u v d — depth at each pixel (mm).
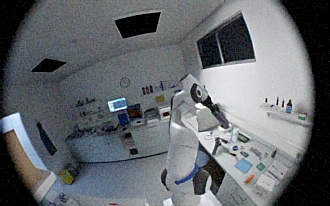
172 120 452
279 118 429
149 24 1099
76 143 1854
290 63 251
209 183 232
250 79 749
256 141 700
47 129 1341
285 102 360
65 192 454
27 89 888
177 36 1788
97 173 1709
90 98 2207
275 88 455
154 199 1070
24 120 734
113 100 2290
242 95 923
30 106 949
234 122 1087
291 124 292
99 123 2390
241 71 852
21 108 699
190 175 252
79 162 2038
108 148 1977
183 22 1206
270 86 509
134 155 2191
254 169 439
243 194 337
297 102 239
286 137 329
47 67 950
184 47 2130
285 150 297
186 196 253
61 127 1863
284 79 343
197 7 803
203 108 1271
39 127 1072
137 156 2140
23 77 640
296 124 242
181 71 2460
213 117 1325
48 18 297
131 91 2400
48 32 430
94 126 2422
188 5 772
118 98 2390
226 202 514
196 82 491
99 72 2201
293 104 279
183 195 257
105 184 1402
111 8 619
